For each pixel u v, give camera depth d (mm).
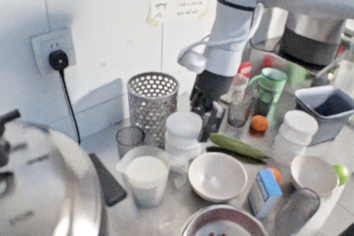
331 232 1234
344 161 631
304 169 579
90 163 277
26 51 443
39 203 203
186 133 701
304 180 568
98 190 249
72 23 481
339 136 720
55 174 233
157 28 646
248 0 361
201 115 494
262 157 616
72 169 246
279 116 789
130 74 670
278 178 542
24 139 267
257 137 702
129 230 462
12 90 463
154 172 482
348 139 709
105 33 550
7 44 407
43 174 230
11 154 242
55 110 565
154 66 715
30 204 199
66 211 205
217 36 419
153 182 462
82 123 644
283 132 724
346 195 1449
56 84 532
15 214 187
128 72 661
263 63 946
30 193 208
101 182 324
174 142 670
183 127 721
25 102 498
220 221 458
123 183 553
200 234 445
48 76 508
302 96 667
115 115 713
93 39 537
